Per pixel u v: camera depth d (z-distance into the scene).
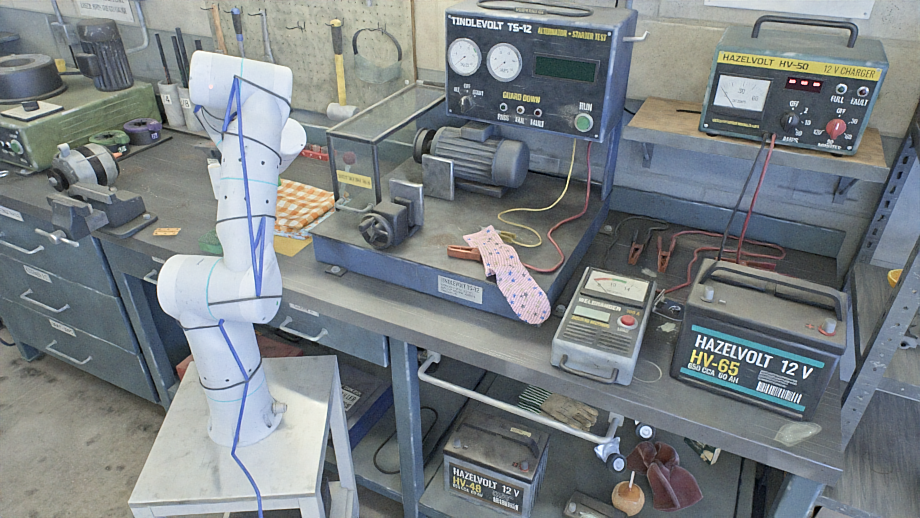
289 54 2.031
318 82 2.036
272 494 1.215
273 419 1.354
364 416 1.910
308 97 2.087
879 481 1.458
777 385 1.107
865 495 1.426
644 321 1.249
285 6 1.943
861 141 1.343
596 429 1.976
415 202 1.487
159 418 2.300
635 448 1.900
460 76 1.522
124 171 2.005
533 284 1.312
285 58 2.051
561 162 1.814
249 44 2.086
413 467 1.667
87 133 2.082
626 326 1.223
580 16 1.370
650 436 1.924
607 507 1.614
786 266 1.543
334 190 1.549
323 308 1.438
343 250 1.490
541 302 1.282
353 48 1.855
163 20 2.243
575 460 1.874
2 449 2.178
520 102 1.486
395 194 1.503
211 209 1.789
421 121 1.839
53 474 2.090
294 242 1.632
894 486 1.447
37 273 2.076
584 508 1.617
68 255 1.917
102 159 1.803
